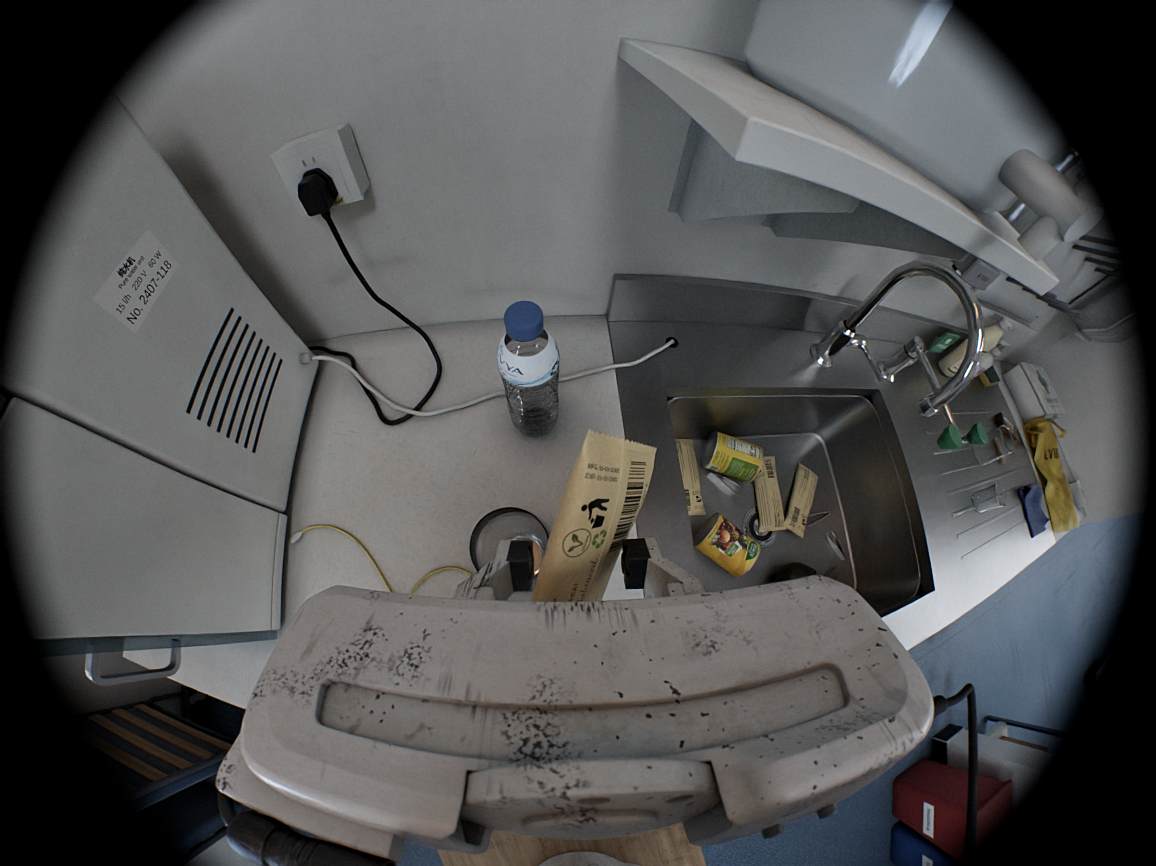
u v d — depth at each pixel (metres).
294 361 0.412
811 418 0.648
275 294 0.406
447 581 0.385
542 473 0.444
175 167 0.178
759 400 0.558
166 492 0.193
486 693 0.073
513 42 0.187
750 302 0.509
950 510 0.438
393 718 0.064
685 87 0.115
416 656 0.081
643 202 0.366
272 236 0.317
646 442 0.467
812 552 0.613
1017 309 0.417
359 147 0.254
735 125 0.090
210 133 0.169
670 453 0.462
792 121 0.088
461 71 0.206
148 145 0.116
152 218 0.146
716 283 0.478
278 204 0.281
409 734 0.060
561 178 0.333
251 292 0.307
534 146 0.293
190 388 0.228
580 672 0.080
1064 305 0.273
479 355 0.512
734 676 0.074
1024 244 0.073
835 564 0.602
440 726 0.064
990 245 0.100
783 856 0.675
